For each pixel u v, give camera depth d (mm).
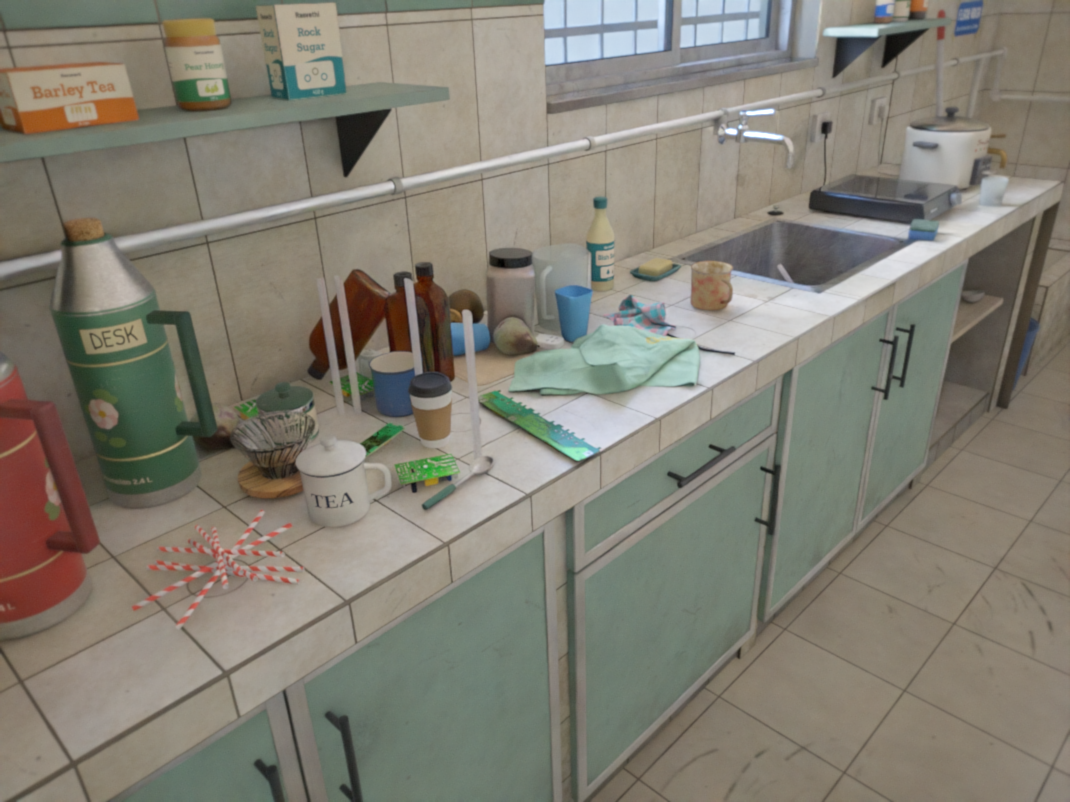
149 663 881
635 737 1655
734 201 2441
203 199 1307
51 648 907
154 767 828
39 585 911
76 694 845
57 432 846
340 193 1405
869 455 2177
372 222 1547
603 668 1478
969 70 3462
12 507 867
